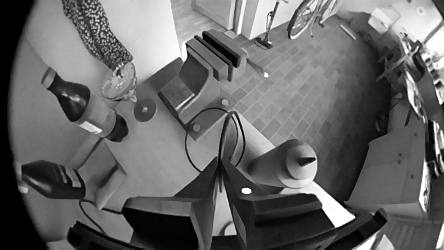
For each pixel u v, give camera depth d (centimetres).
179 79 25.0
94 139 22.4
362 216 5.8
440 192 37.2
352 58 208.8
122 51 54.7
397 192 62.0
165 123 28.7
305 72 164.1
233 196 7.6
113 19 40.3
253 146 30.8
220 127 31.0
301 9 119.8
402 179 64.9
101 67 50.4
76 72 36.3
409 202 46.9
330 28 236.0
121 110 27.1
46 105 15.4
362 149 139.0
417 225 37.9
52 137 15.5
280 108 137.3
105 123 17.2
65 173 12.3
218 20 165.5
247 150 30.2
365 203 84.9
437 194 39.3
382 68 235.1
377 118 164.1
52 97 19.8
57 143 17.3
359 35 270.3
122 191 20.5
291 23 133.6
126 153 24.0
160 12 61.2
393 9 170.5
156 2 54.1
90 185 17.1
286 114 136.0
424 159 52.7
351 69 193.3
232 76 30.9
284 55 168.5
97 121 15.2
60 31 17.0
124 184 21.3
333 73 176.6
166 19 68.3
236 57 23.4
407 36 164.5
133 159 24.0
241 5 130.5
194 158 27.4
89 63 41.8
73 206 12.7
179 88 24.3
